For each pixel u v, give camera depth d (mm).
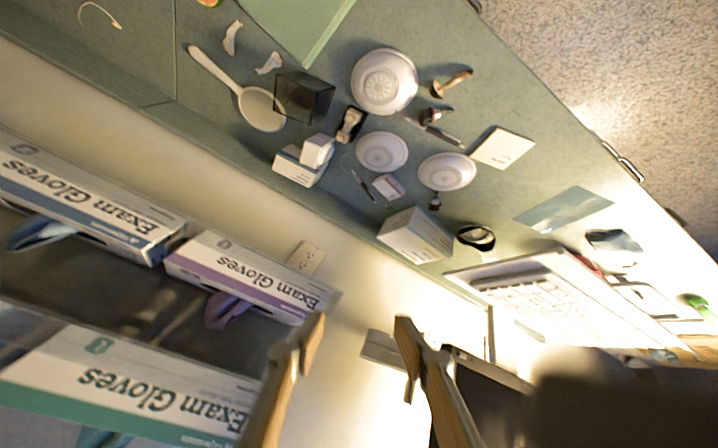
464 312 764
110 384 227
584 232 543
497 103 387
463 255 749
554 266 366
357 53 388
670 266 550
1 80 423
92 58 521
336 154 570
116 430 215
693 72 797
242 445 79
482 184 519
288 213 602
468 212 597
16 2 492
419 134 469
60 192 282
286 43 397
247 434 83
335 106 473
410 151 505
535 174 466
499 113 398
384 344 437
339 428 417
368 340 441
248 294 333
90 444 242
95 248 371
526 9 792
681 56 776
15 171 271
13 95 421
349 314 543
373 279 636
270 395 96
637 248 503
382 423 458
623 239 507
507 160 452
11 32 459
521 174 474
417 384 529
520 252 660
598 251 576
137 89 540
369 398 470
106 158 446
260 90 481
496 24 841
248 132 595
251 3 366
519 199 523
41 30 493
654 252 532
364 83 394
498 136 422
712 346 800
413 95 409
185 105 584
